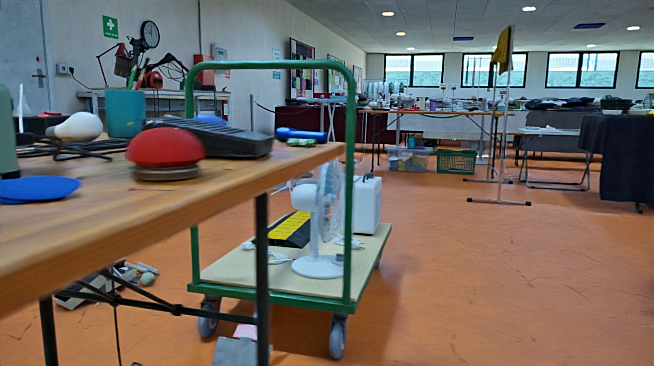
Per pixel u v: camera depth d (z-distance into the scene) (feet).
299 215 7.605
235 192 1.418
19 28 11.509
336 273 5.252
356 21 36.846
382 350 5.026
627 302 6.368
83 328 5.406
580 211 11.897
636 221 10.938
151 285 6.696
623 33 40.695
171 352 4.919
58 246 0.777
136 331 5.355
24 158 1.874
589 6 30.049
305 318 5.745
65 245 0.789
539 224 10.517
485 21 35.961
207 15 20.302
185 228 1.156
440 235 9.502
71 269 0.799
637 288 6.869
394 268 7.546
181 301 6.176
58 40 12.668
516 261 7.981
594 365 4.798
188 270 7.312
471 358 4.895
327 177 5.229
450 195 13.742
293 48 30.097
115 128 2.931
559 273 7.437
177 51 18.232
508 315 5.915
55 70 12.631
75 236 0.822
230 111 14.096
